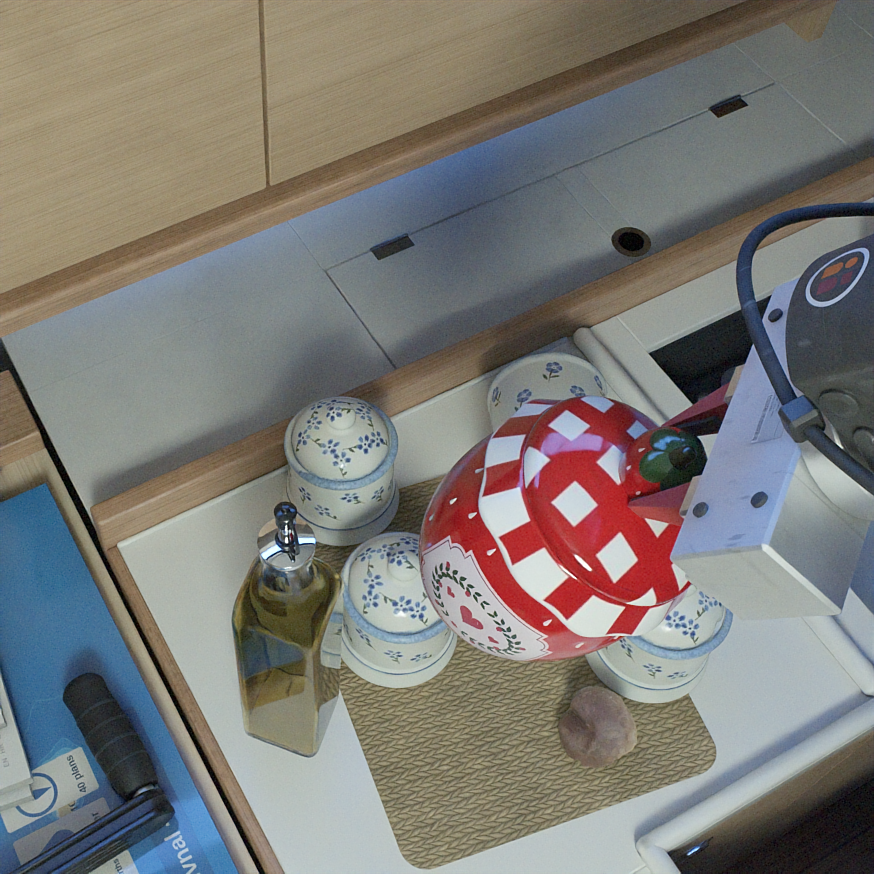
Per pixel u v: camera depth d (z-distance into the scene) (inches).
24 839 32.69
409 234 43.89
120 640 35.83
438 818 32.40
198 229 33.64
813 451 15.68
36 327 41.83
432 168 45.58
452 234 43.73
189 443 39.06
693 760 33.08
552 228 43.79
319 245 43.59
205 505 37.84
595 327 41.52
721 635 31.80
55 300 32.59
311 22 29.89
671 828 31.53
